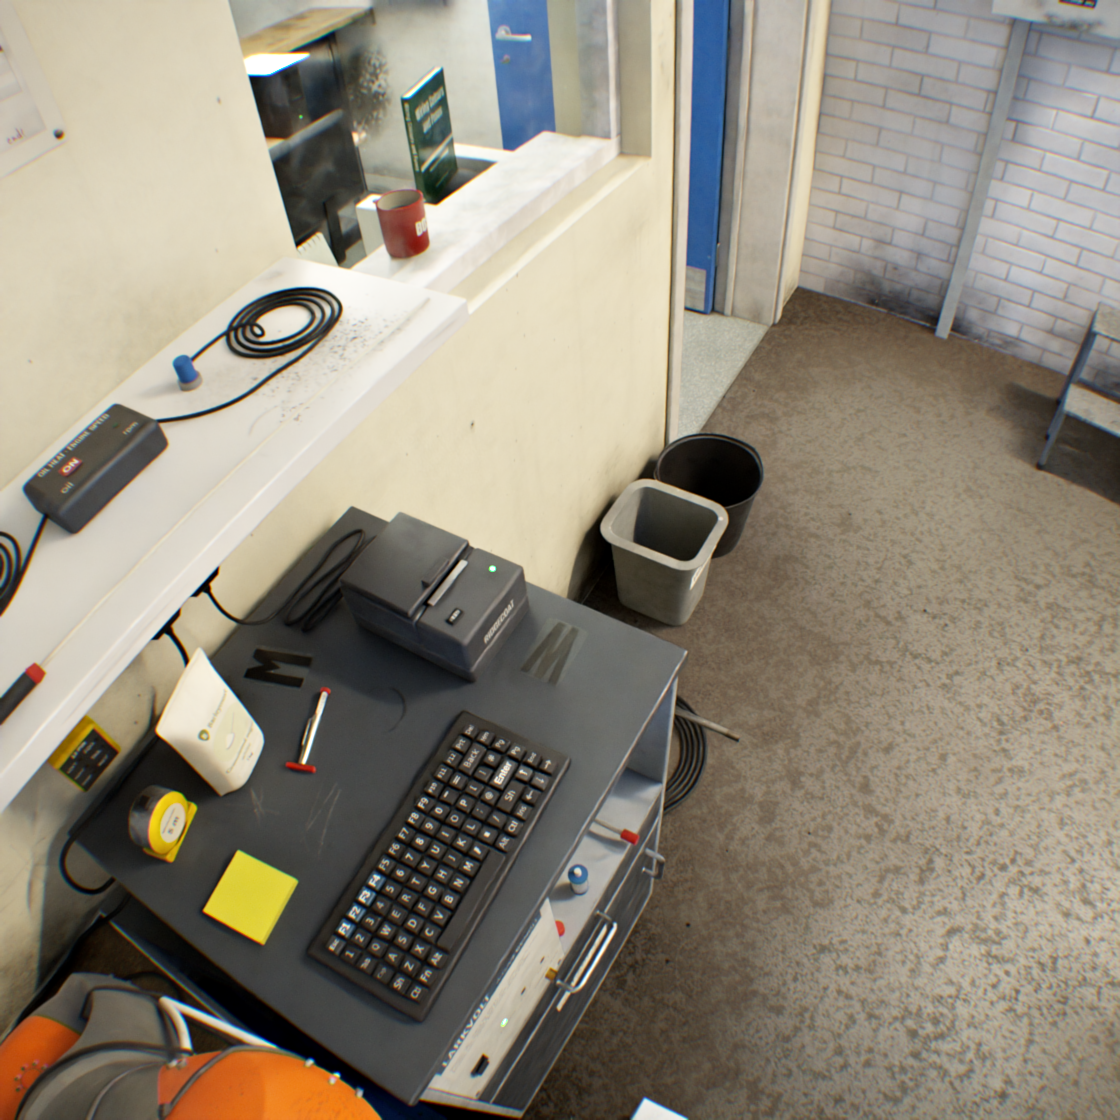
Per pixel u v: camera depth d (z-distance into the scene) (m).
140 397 0.723
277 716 0.918
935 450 2.552
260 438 0.670
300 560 1.065
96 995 0.544
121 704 0.895
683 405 2.738
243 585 1.026
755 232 2.734
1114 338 2.185
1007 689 1.995
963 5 2.061
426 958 0.728
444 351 1.233
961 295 2.807
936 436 2.593
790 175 2.528
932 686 2.021
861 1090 1.439
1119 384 2.672
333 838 0.823
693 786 1.893
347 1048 0.687
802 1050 1.506
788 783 1.890
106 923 0.942
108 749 0.787
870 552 2.305
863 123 2.529
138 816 0.771
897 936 1.637
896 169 2.591
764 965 1.628
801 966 1.619
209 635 0.999
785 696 2.036
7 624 0.561
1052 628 2.099
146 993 0.573
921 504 2.410
